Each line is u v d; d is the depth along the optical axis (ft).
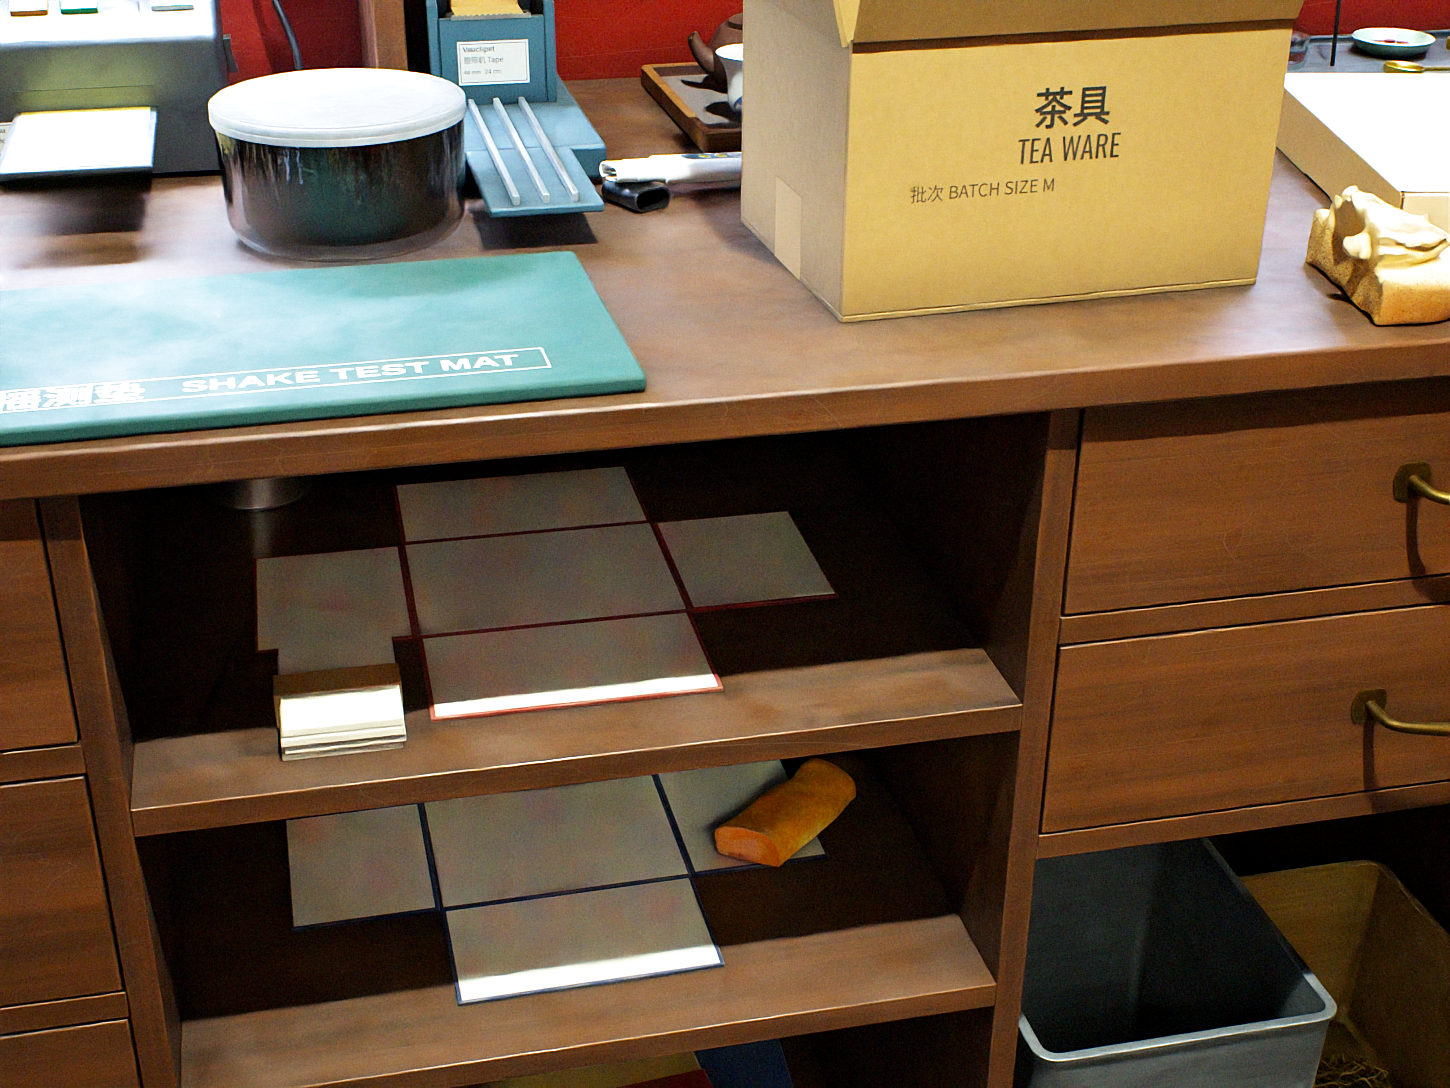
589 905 4.204
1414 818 5.525
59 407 3.049
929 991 3.971
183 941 4.106
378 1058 3.783
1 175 3.770
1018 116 3.418
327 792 3.418
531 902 4.212
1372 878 5.635
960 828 4.128
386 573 4.117
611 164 4.094
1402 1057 5.551
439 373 3.190
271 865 4.343
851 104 3.321
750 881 4.301
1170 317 3.547
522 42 4.472
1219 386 3.396
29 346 3.290
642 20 5.154
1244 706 3.796
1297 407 3.500
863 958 4.064
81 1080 3.584
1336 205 3.711
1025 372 3.302
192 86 4.229
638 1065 5.062
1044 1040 5.447
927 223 3.464
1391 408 3.547
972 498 3.839
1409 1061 5.517
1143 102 3.472
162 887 3.777
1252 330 3.489
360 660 3.667
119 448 3.000
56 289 3.550
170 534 4.300
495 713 3.624
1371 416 3.545
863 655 3.837
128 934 3.463
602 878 4.291
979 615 3.869
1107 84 3.437
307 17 4.958
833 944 4.105
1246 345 3.421
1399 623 3.787
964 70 3.350
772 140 3.771
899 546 4.268
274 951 4.073
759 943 4.107
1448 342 3.462
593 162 4.240
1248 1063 4.399
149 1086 3.630
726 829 4.352
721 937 4.124
